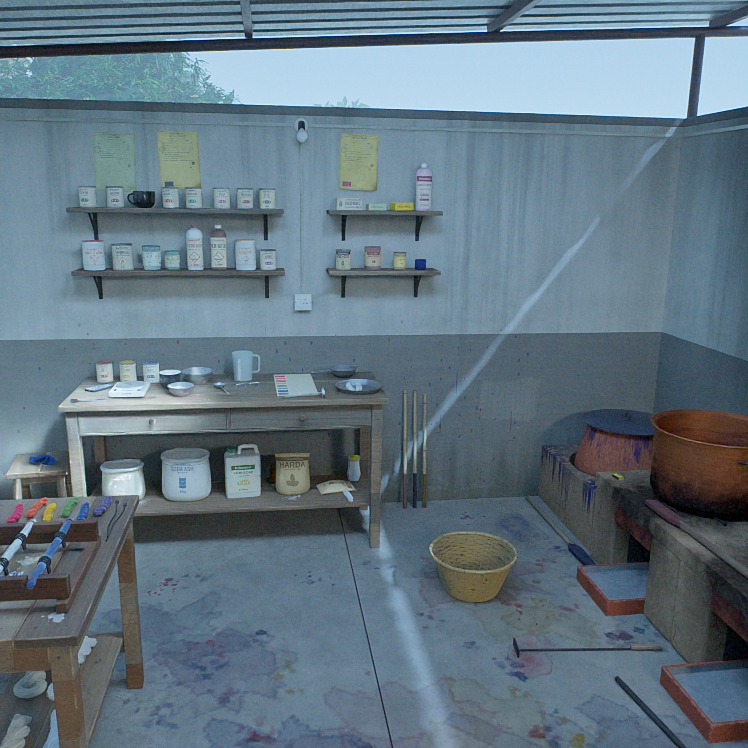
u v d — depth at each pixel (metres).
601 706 2.683
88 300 3.954
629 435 3.929
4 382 3.995
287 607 3.313
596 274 4.319
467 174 4.076
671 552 3.040
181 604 3.324
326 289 4.119
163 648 2.997
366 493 4.004
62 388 4.046
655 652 3.011
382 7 3.615
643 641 3.087
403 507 4.389
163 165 3.843
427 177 3.907
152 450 4.199
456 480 4.508
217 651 2.982
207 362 4.123
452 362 4.324
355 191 4.014
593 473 4.062
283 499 3.909
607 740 2.512
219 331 4.091
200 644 3.028
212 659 2.930
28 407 4.044
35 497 4.169
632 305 4.396
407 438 4.398
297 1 3.447
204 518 4.222
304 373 4.172
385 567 3.687
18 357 3.974
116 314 3.992
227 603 3.338
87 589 1.999
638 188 4.230
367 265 3.981
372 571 3.645
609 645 3.056
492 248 4.195
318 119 3.898
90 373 4.048
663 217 4.293
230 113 3.833
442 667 2.899
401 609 3.309
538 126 4.067
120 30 3.784
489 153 4.065
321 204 4.005
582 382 4.470
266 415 3.634
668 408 4.402
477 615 3.268
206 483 3.870
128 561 2.619
